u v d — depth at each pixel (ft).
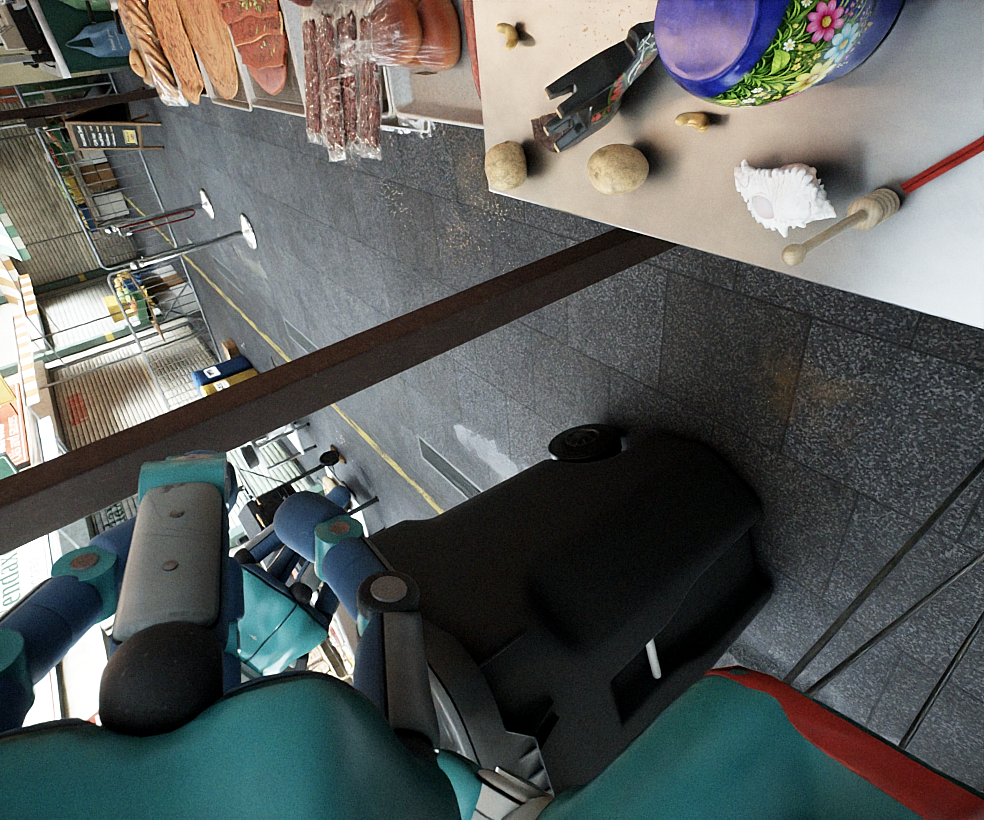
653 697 4.862
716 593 5.526
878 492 4.544
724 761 1.377
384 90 3.930
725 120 1.469
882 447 4.378
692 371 5.582
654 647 4.875
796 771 1.379
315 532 0.535
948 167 1.142
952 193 1.163
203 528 0.332
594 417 7.113
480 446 10.018
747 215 1.521
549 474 5.960
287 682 0.267
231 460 26.005
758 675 1.566
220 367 25.142
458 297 2.660
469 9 2.813
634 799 1.335
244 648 1.215
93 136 20.495
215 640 0.281
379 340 2.401
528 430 8.506
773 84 1.048
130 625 0.273
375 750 0.267
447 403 10.412
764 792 1.343
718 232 1.609
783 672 6.197
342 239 11.349
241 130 13.751
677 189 1.660
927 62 1.117
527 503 5.530
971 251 1.175
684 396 5.791
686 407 5.827
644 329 5.872
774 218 1.357
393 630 0.433
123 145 21.361
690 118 1.499
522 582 4.471
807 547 5.299
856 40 1.070
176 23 6.756
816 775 1.369
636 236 3.063
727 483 5.522
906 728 5.226
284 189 12.933
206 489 0.362
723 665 6.982
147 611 0.278
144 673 0.252
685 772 1.364
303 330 16.266
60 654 0.421
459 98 3.325
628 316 5.981
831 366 4.449
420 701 0.383
